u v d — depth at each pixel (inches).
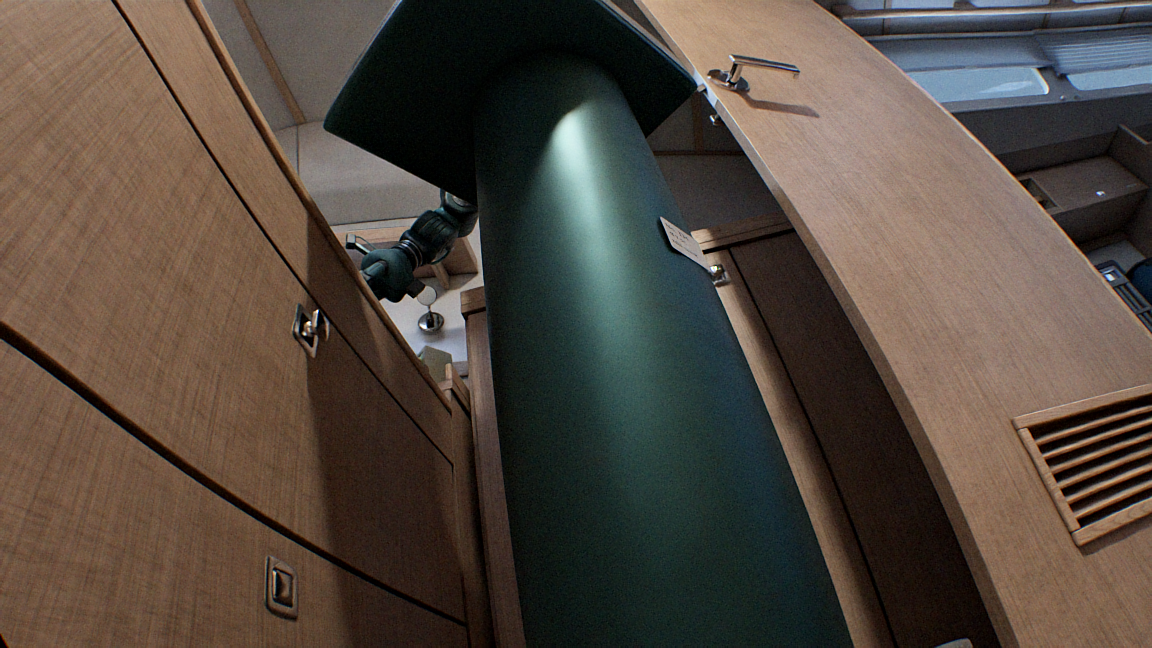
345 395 21.58
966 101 71.48
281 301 18.36
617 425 11.08
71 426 8.31
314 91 65.35
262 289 17.25
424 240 41.31
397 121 23.15
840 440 31.78
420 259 40.24
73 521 7.76
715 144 83.58
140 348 10.90
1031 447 16.99
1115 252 77.29
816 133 30.32
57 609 6.91
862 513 28.82
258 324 16.56
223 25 54.72
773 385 34.94
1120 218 76.14
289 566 14.33
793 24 46.02
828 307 37.72
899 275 22.61
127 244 11.01
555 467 11.21
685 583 8.97
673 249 14.82
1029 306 23.37
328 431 19.40
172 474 10.92
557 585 9.95
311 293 20.82
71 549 7.53
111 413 9.69
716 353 12.67
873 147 30.87
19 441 7.14
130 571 8.67
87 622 7.34
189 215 13.82
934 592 25.04
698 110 78.24
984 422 17.78
